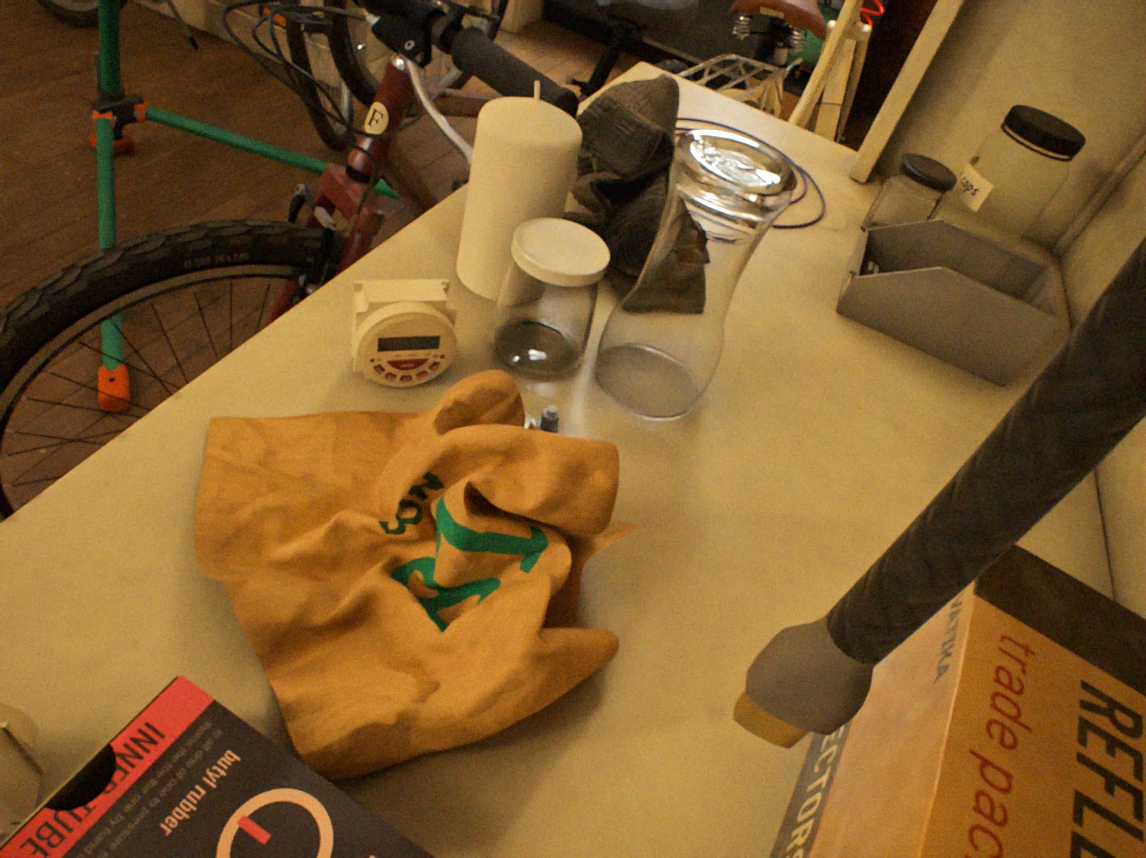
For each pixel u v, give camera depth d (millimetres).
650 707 356
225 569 330
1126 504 524
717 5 3087
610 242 581
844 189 845
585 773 327
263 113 2274
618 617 387
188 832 236
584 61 3222
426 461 341
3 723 238
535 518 334
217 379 433
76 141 1950
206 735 257
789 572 434
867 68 3567
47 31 2331
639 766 335
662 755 341
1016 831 216
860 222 793
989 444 56
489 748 325
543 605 309
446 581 339
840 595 432
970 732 236
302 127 2269
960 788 221
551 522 337
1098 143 793
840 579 440
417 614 320
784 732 88
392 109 790
